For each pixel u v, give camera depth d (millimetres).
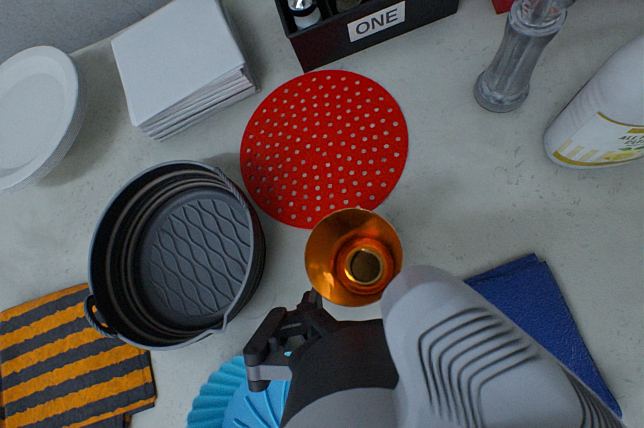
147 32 457
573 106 287
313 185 402
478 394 88
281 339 230
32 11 623
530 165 352
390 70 418
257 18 489
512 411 86
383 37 422
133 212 416
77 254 463
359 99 415
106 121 511
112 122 507
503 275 326
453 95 391
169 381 388
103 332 335
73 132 434
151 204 428
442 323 84
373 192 382
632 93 223
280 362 183
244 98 456
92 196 482
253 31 485
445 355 85
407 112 399
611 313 303
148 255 431
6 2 591
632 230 315
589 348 301
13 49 689
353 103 416
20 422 396
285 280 384
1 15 611
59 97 464
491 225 347
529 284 319
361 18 384
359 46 426
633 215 318
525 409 85
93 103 527
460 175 367
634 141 268
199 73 416
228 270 402
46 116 461
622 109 236
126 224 414
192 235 426
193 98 423
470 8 413
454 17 415
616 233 318
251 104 454
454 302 83
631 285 305
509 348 84
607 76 237
